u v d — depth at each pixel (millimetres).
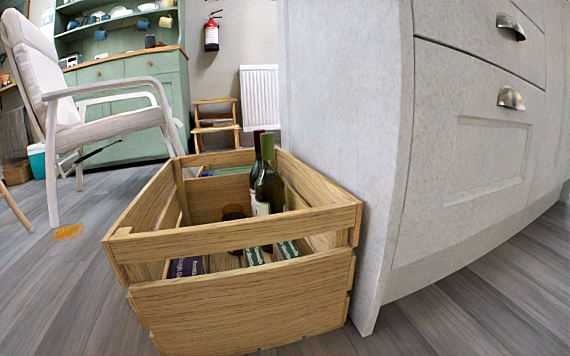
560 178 494
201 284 253
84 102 1010
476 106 249
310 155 534
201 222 683
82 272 464
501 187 333
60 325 291
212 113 2031
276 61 2029
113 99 1114
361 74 275
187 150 1656
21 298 313
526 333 237
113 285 441
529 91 286
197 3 1667
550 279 324
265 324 304
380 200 274
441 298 386
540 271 361
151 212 371
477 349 254
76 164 911
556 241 440
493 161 309
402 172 243
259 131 573
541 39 265
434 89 222
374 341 324
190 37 1759
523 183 363
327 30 358
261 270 271
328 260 297
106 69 1289
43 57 597
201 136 1986
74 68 1188
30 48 486
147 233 222
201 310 264
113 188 1136
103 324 329
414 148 238
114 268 214
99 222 742
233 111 1840
